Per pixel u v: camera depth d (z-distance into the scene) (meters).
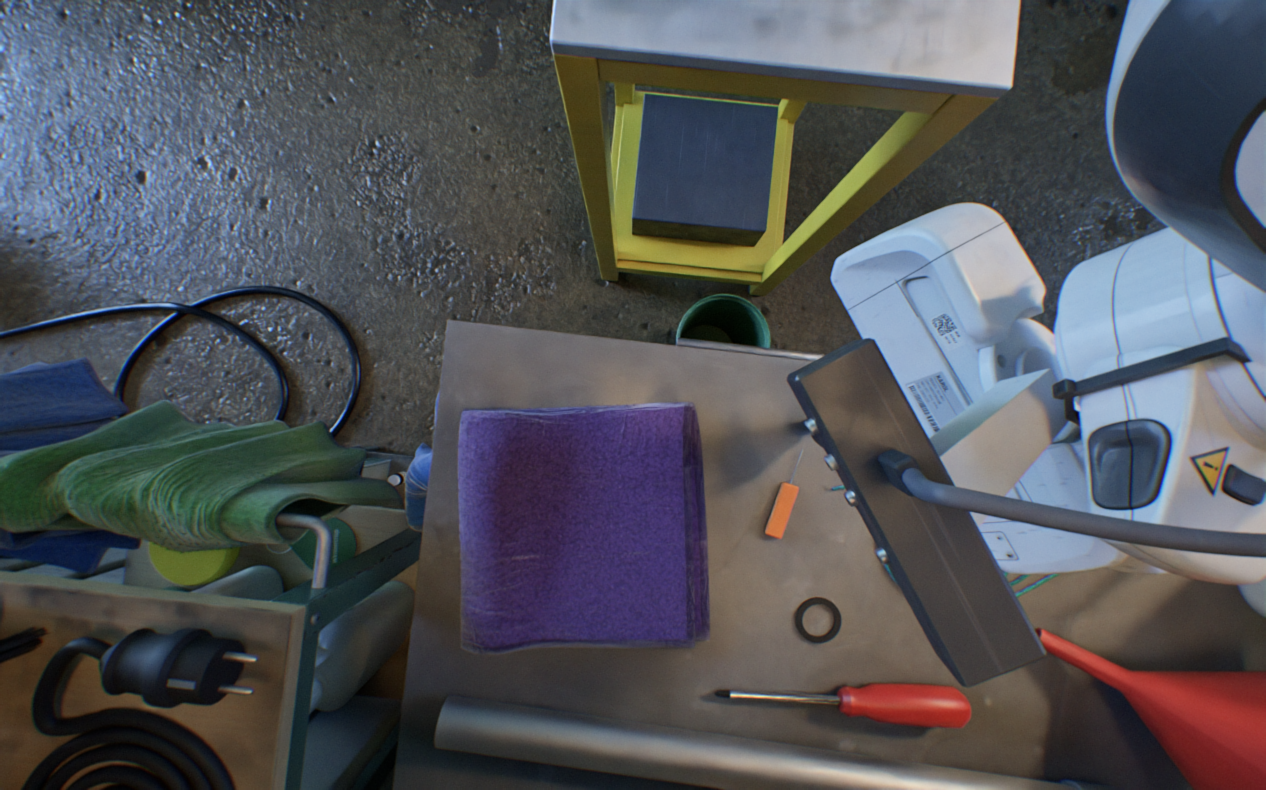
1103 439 0.194
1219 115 0.116
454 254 1.300
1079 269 0.221
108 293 1.300
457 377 0.447
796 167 1.302
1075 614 0.445
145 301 1.299
